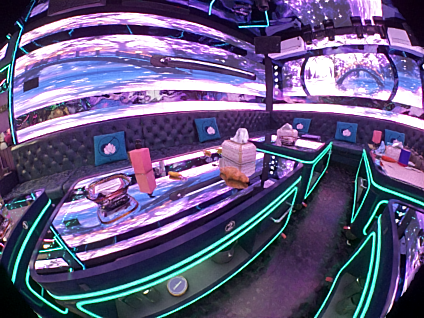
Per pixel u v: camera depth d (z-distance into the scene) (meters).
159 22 1.496
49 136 0.998
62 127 1.173
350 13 0.796
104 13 0.978
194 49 1.971
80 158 1.293
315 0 0.931
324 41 1.736
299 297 0.388
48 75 0.842
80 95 1.231
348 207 0.902
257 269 0.612
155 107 1.903
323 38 1.605
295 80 2.658
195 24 1.818
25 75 0.564
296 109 2.865
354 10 0.671
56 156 1.083
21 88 0.580
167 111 2.029
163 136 1.920
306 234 0.780
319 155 0.943
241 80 2.743
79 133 1.246
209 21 1.932
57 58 0.845
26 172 0.787
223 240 0.346
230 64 2.472
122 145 1.468
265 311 0.369
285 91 2.972
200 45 2.006
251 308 0.399
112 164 1.318
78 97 1.221
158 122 1.845
